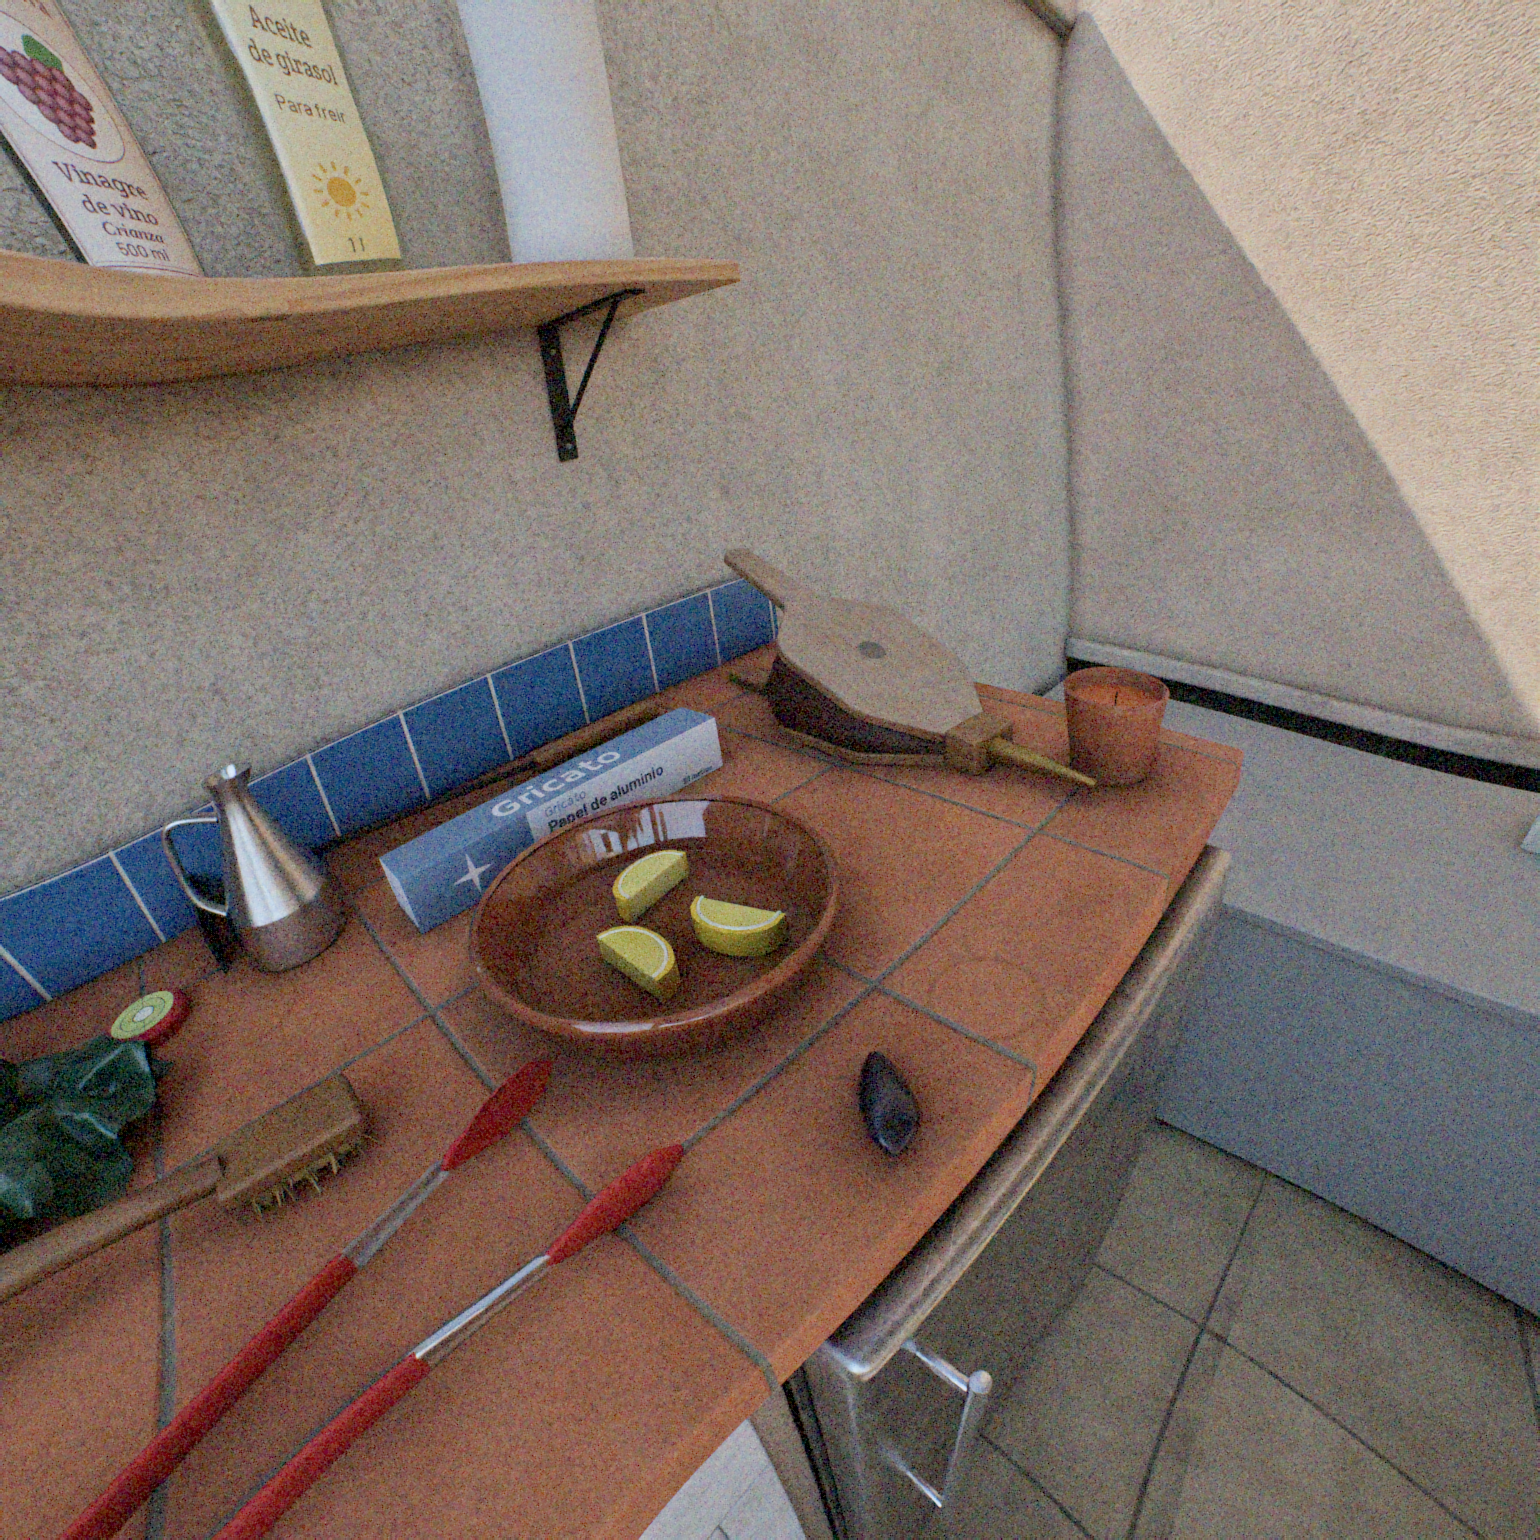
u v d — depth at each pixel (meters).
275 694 0.586
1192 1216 1.046
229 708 0.557
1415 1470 0.748
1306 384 1.088
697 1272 0.288
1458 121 0.875
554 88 0.449
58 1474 0.235
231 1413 0.240
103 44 0.397
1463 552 1.030
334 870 0.622
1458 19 0.855
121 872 0.506
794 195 0.803
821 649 0.696
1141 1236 1.038
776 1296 0.275
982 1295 0.392
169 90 0.415
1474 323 0.922
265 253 0.464
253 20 0.356
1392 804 1.050
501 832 0.553
